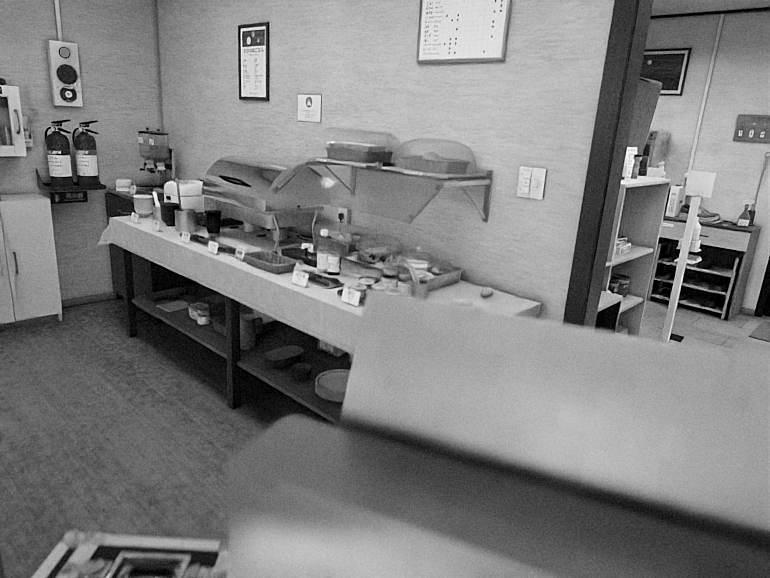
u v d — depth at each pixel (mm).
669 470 683
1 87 3365
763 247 4778
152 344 3554
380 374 828
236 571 732
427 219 2650
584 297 2159
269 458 704
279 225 2827
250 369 2709
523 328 767
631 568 562
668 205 4937
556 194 2182
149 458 2406
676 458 682
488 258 2450
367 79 2763
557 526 615
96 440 2510
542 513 634
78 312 4014
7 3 3438
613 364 722
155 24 4090
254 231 3121
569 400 733
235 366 2784
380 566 632
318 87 3017
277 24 3163
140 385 3026
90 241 4125
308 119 3112
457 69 2396
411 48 2545
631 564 567
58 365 3196
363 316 851
